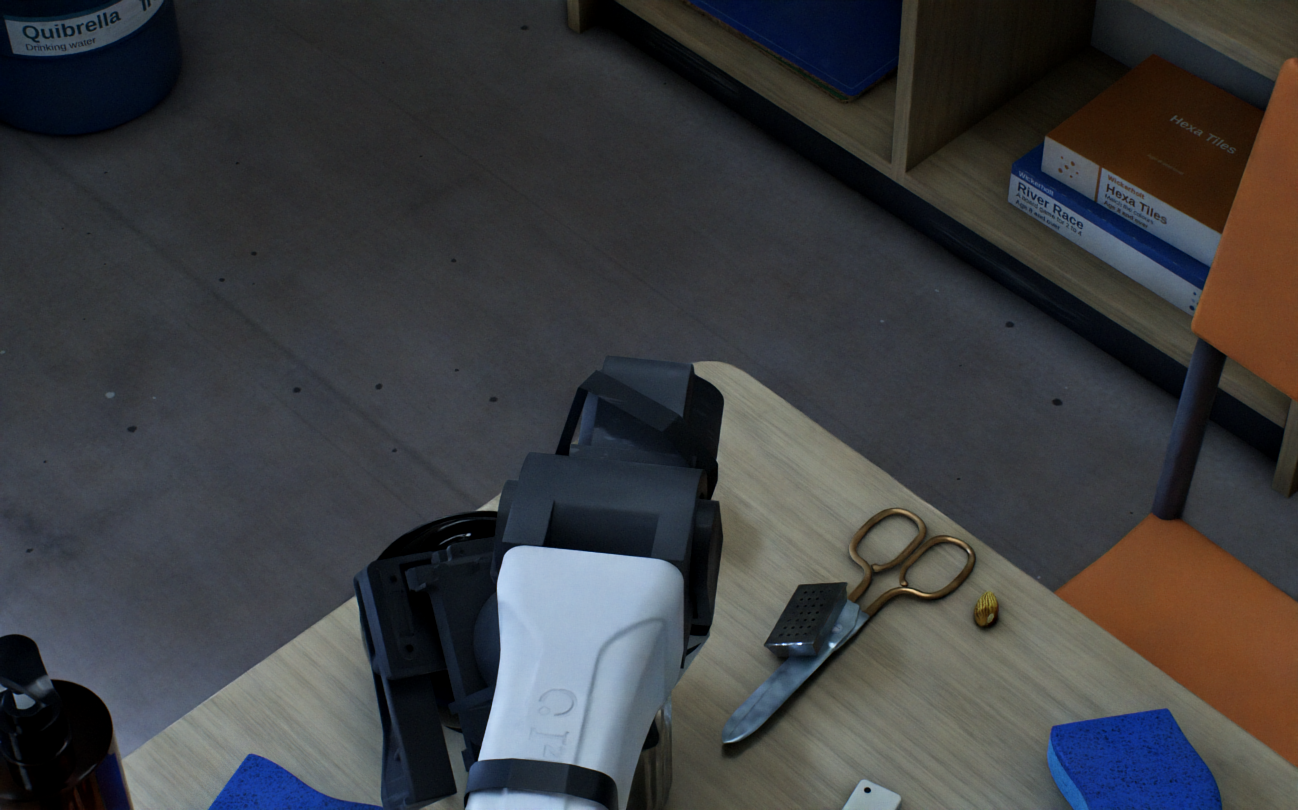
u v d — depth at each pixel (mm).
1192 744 1409
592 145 2873
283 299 2715
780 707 1428
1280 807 1381
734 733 1403
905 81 2607
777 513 1522
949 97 2667
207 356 2660
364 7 3041
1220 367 1804
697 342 2665
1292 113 1658
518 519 958
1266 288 1716
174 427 2593
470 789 872
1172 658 1821
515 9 3036
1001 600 1477
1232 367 2491
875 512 1522
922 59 2591
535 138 2882
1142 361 2612
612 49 2985
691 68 2927
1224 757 1403
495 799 868
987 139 2718
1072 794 1373
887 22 2831
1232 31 2259
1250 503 2509
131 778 1402
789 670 1434
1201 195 2514
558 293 2716
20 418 2604
